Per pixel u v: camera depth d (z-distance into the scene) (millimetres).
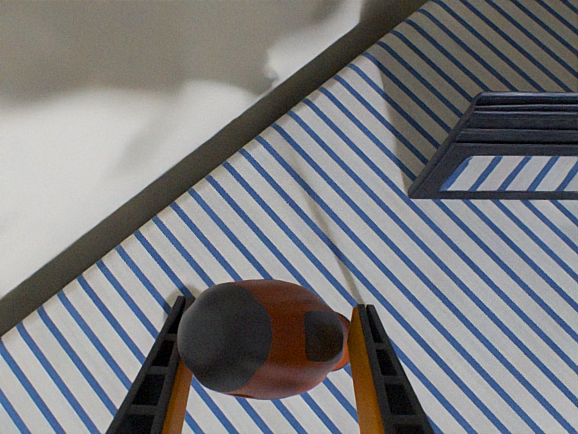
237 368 86
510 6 282
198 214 242
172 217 242
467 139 184
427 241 241
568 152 193
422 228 242
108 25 161
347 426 215
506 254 239
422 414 90
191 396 218
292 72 286
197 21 191
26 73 152
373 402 93
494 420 217
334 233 241
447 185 229
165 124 232
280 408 217
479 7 282
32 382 218
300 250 238
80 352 222
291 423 215
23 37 142
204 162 295
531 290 235
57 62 158
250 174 249
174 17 180
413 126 259
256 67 252
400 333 228
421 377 222
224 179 248
